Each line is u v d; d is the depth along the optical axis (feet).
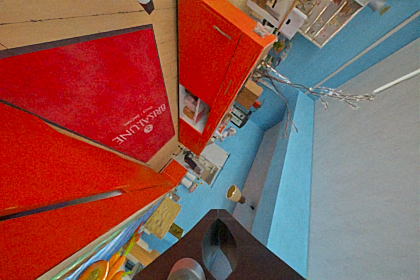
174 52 3.454
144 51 2.644
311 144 9.354
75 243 0.694
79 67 1.887
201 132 6.481
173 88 4.563
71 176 1.120
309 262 5.209
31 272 0.487
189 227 11.448
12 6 1.191
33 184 0.794
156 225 3.269
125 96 2.940
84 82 2.062
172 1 2.507
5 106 1.438
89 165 1.544
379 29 7.849
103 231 0.897
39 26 1.383
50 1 1.346
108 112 2.812
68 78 1.857
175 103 5.463
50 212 0.756
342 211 5.318
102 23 1.813
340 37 8.981
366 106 7.463
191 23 2.593
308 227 6.052
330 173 6.809
